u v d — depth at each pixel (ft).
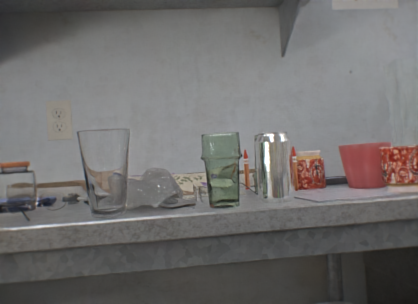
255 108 5.080
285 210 2.737
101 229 2.605
